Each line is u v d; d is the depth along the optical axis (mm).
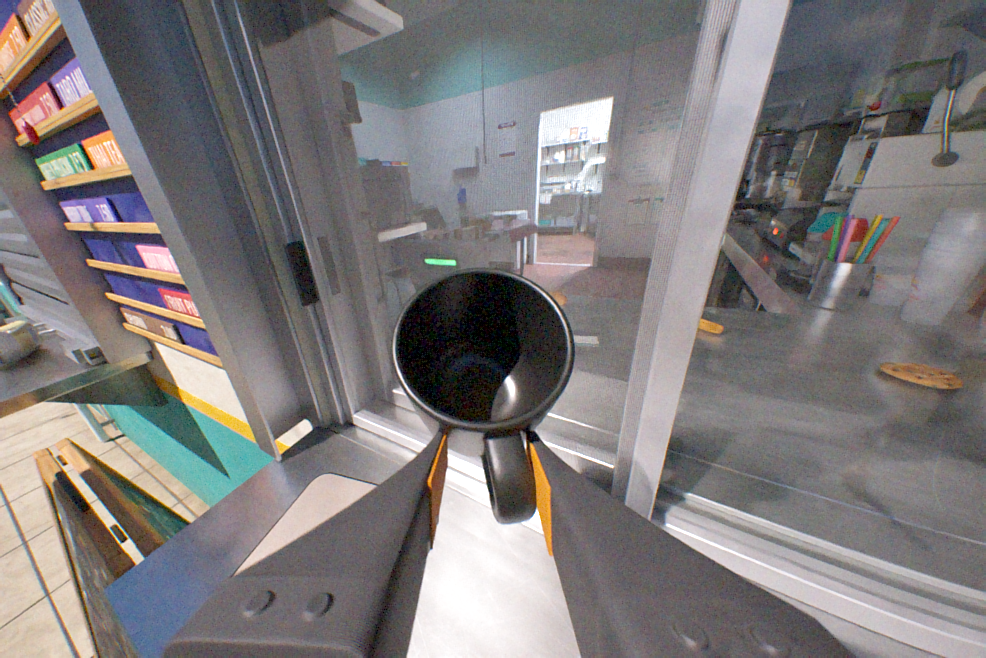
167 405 1130
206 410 910
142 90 354
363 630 55
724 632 53
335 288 452
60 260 772
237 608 60
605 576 64
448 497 421
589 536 75
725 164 193
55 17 415
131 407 1513
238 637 55
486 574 339
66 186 648
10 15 509
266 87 366
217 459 1075
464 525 386
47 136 616
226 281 444
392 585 65
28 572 1315
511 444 123
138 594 356
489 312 193
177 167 386
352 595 61
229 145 385
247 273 465
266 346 504
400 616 69
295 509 405
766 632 52
